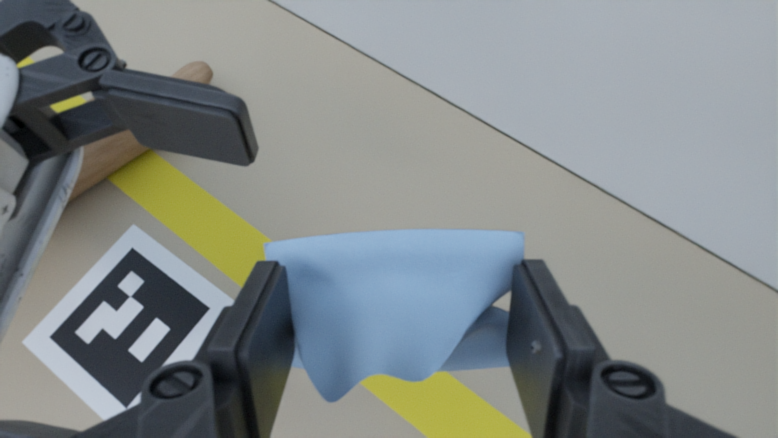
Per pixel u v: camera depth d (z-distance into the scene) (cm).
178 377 9.1
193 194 30.5
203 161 31.4
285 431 24.8
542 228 28.4
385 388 25.4
